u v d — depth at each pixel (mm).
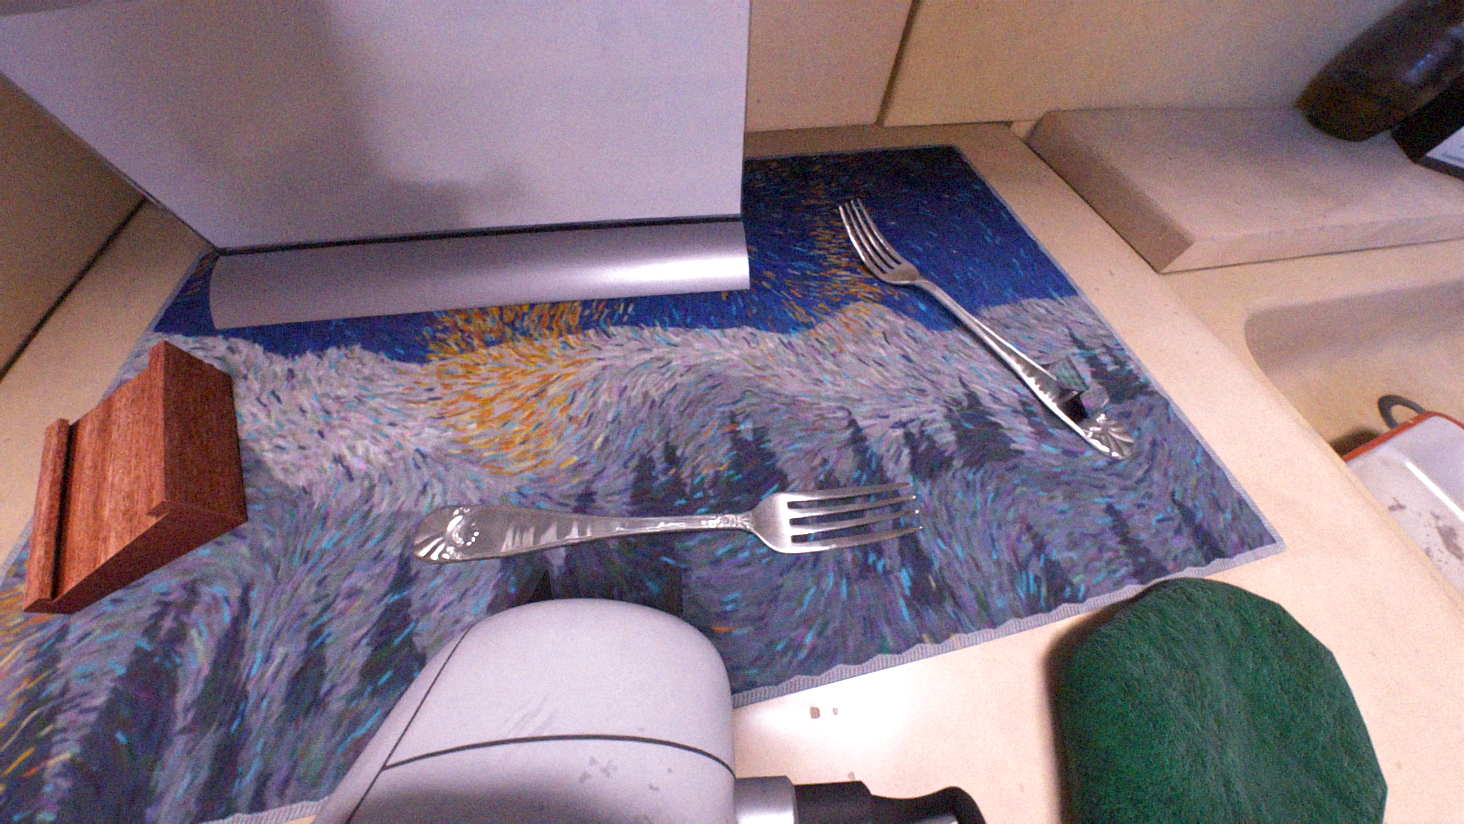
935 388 205
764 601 153
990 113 342
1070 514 174
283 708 129
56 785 116
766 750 131
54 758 119
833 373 208
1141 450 191
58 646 135
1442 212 297
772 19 265
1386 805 124
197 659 136
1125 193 298
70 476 155
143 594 146
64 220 223
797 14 265
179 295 223
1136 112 353
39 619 139
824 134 331
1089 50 310
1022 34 292
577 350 210
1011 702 139
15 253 201
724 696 88
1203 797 108
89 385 192
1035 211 287
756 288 237
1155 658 132
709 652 94
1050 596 157
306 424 184
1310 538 171
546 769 60
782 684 140
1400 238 310
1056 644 149
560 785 58
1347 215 285
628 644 83
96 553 137
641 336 216
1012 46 298
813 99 314
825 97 314
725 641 146
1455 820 121
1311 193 298
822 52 287
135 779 119
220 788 119
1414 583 162
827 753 131
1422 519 324
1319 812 115
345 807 57
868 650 146
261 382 195
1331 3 304
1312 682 135
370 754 67
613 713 70
